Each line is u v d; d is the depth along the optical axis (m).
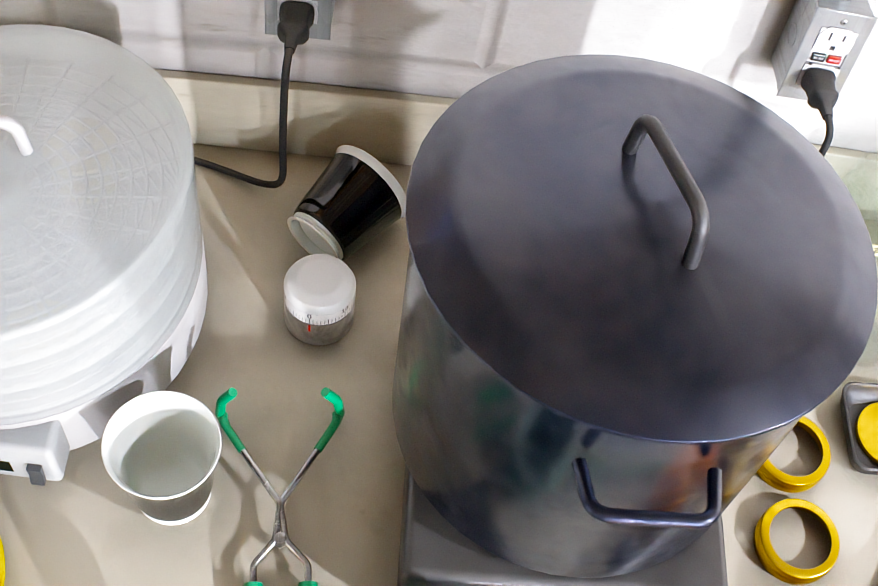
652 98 0.690
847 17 0.838
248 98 0.996
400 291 0.977
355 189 0.943
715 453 0.591
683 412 0.562
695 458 0.592
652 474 0.605
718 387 0.568
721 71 0.961
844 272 0.627
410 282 0.664
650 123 0.614
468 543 0.774
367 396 0.910
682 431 0.560
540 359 0.569
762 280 0.610
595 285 0.593
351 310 0.919
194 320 0.877
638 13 0.911
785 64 0.901
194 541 0.816
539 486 0.645
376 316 0.959
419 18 0.927
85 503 0.822
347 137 1.036
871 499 0.907
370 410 0.903
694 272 0.604
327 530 0.836
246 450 0.843
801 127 1.014
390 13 0.923
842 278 0.624
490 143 0.650
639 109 0.680
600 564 0.728
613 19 0.918
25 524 0.804
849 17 0.838
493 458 0.650
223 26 0.940
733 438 0.563
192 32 0.946
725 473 0.628
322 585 0.809
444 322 0.588
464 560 0.766
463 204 0.620
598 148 0.652
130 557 0.801
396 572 0.822
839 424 0.949
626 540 0.691
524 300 0.585
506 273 0.594
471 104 0.678
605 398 0.562
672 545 0.731
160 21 0.936
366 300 0.967
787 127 0.705
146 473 0.830
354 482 0.863
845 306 0.614
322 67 0.979
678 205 0.628
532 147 0.649
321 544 0.828
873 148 1.032
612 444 0.580
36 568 0.785
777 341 0.589
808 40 0.861
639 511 0.570
